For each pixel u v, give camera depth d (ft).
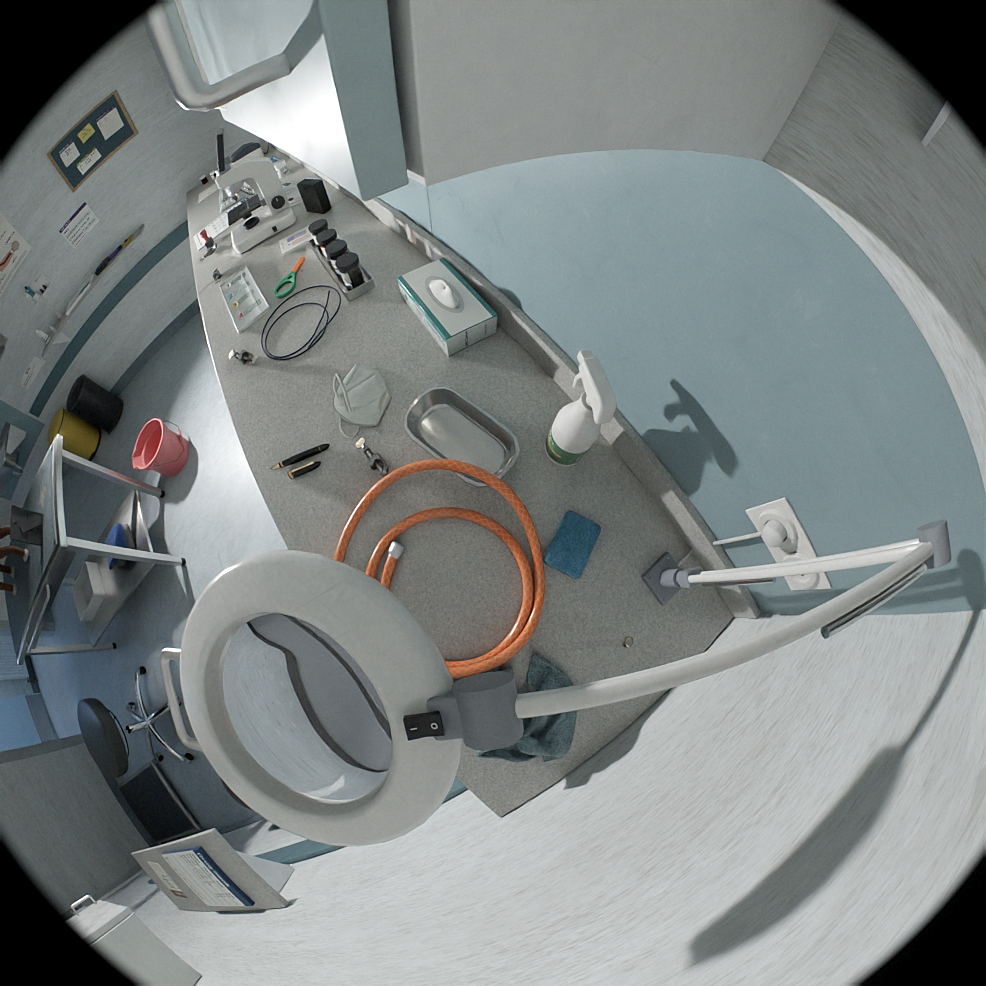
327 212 2.517
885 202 0.202
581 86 0.181
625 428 1.817
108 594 3.477
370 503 1.840
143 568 3.678
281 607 0.501
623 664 1.760
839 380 0.654
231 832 2.951
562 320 1.720
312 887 1.252
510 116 0.202
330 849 1.783
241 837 2.631
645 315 1.229
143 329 4.624
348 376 2.024
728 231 0.676
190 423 5.017
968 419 0.261
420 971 0.455
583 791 1.384
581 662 1.757
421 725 0.462
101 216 1.727
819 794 0.477
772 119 0.254
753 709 1.086
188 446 4.915
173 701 0.480
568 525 1.847
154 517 4.575
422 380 2.076
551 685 1.656
